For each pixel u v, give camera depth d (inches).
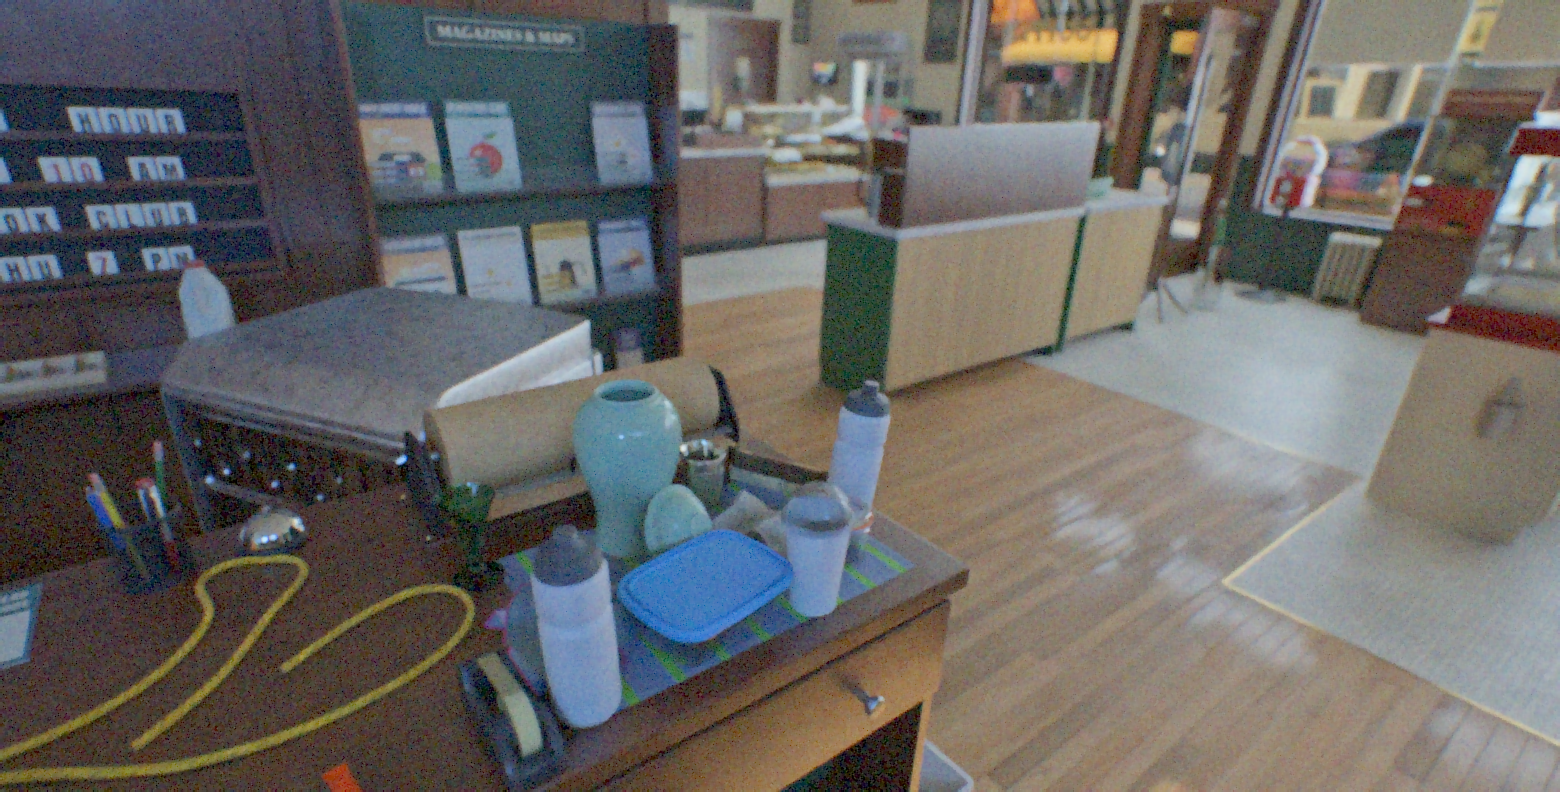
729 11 372.04
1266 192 257.96
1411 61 222.48
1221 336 208.26
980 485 127.45
